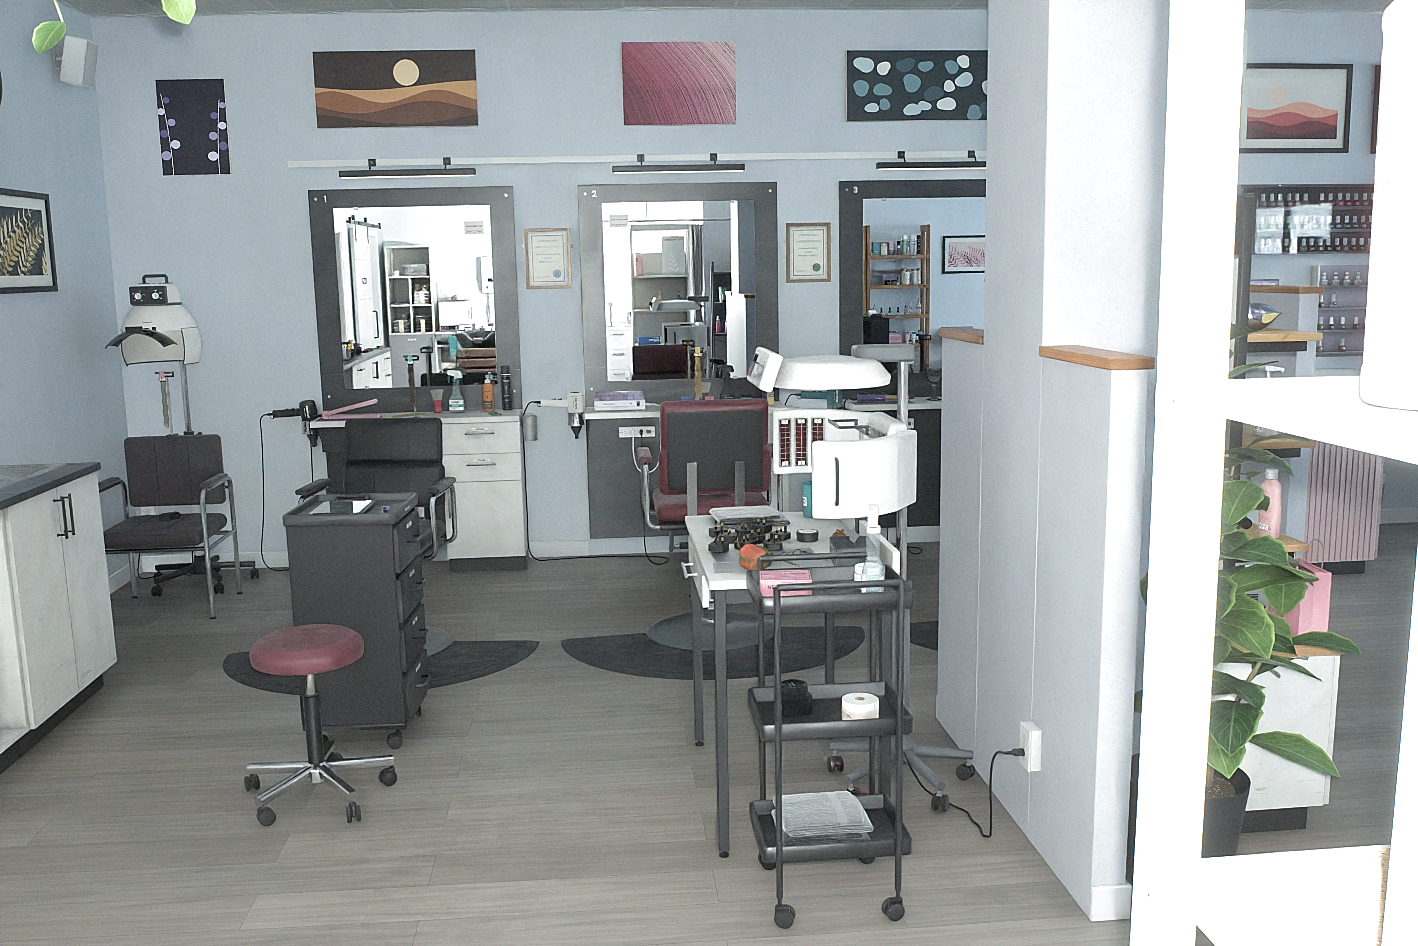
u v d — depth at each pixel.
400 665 4.169
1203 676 0.824
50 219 5.784
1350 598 5.832
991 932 2.997
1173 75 0.807
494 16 6.536
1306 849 3.369
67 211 6.034
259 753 4.220
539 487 6.982
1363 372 0.689
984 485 3.779
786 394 7.010
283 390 6.773
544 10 6.532
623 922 3.083
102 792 3.913
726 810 3.389
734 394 6.709
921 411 6.887
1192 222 0.790
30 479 4.410
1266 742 3.053
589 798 3.816
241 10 6.336
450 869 3.374
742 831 3.571
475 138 6.634
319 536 4.089
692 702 4.642
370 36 6.501
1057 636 3.206
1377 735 4.157
